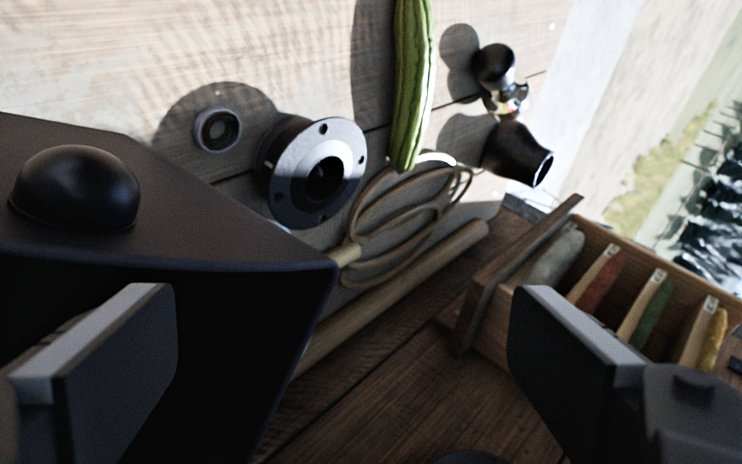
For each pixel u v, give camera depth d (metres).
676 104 9.092
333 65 0.337
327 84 0.343
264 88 0.301
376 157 0.443
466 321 0.523
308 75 0.324
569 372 0.077
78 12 0.203
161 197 0.175
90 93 0.224
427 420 0.496
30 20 0.192
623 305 0.659
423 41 0.352
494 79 0.465
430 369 0.550
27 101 0.206
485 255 0.744
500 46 0.465
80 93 0.220
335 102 0.359
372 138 0.422
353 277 0.534
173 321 0.092
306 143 0.301
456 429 0.492
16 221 0.117
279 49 0.294
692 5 5.337
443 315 0.596
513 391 0.543
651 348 0.618
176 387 0.240
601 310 0.663
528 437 0.498
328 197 0.346
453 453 0.420
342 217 0.452
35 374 0.056
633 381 0.068
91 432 0.062
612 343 0.073
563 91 3.371
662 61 5.692
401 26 0.349
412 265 0.619
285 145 0.291
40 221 0.120
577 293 0.534
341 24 0.323
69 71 0.212
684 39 6.074
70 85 0.216
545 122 3.422
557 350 0.081
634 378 0.068
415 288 0.657
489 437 0.491
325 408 0.492
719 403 0.056
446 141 0.538
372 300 0.557
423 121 0.405
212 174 0.305
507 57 0.458
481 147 0.627
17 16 0.188
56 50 0.204
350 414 0.488
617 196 9.043
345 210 0.450
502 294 0.508
